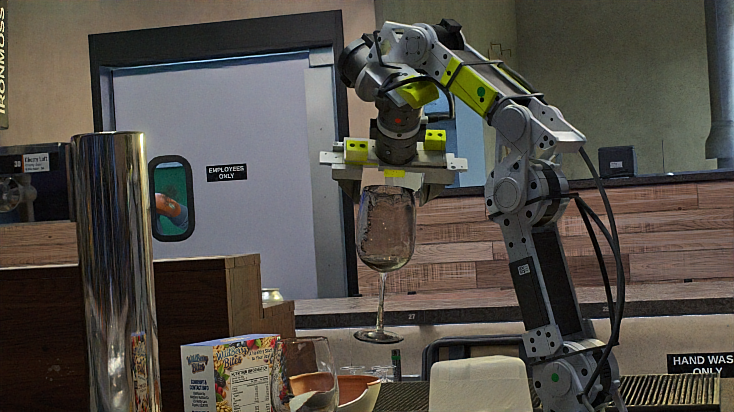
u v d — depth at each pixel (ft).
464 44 5.955
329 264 21.054
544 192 5.521
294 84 21.168
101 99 21.611
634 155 19.950
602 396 5.436
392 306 15.268
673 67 32.560
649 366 14.137
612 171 19.846
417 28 5.853
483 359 14.576
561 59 33.228
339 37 20.612
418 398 8.585
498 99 5.614
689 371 14.023
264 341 6.414
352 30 20.600
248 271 8.172
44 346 8.114
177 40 21.274
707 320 13.983
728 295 13.945
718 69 28.798
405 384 9.246
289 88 21.189
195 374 6.207
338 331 14.978
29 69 21.968
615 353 14.223
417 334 14.754
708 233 19.296
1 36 6.576
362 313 14.767
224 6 21.111
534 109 5.726
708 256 19.291
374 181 20.550
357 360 14.928
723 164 28.888
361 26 20.563
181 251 21.685
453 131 33.905
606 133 32.983
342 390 7.602
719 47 28.770
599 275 19.688
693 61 32.441
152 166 21.767
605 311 14.108
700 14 32.384
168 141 21.712
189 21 21.261
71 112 21.793
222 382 6.178
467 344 14.342
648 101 32.720
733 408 7.691
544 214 5.574
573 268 19.781
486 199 5.675
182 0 21.285
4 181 6.680
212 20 21.164
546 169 5.598
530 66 33.422
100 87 21.617
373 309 14.993
